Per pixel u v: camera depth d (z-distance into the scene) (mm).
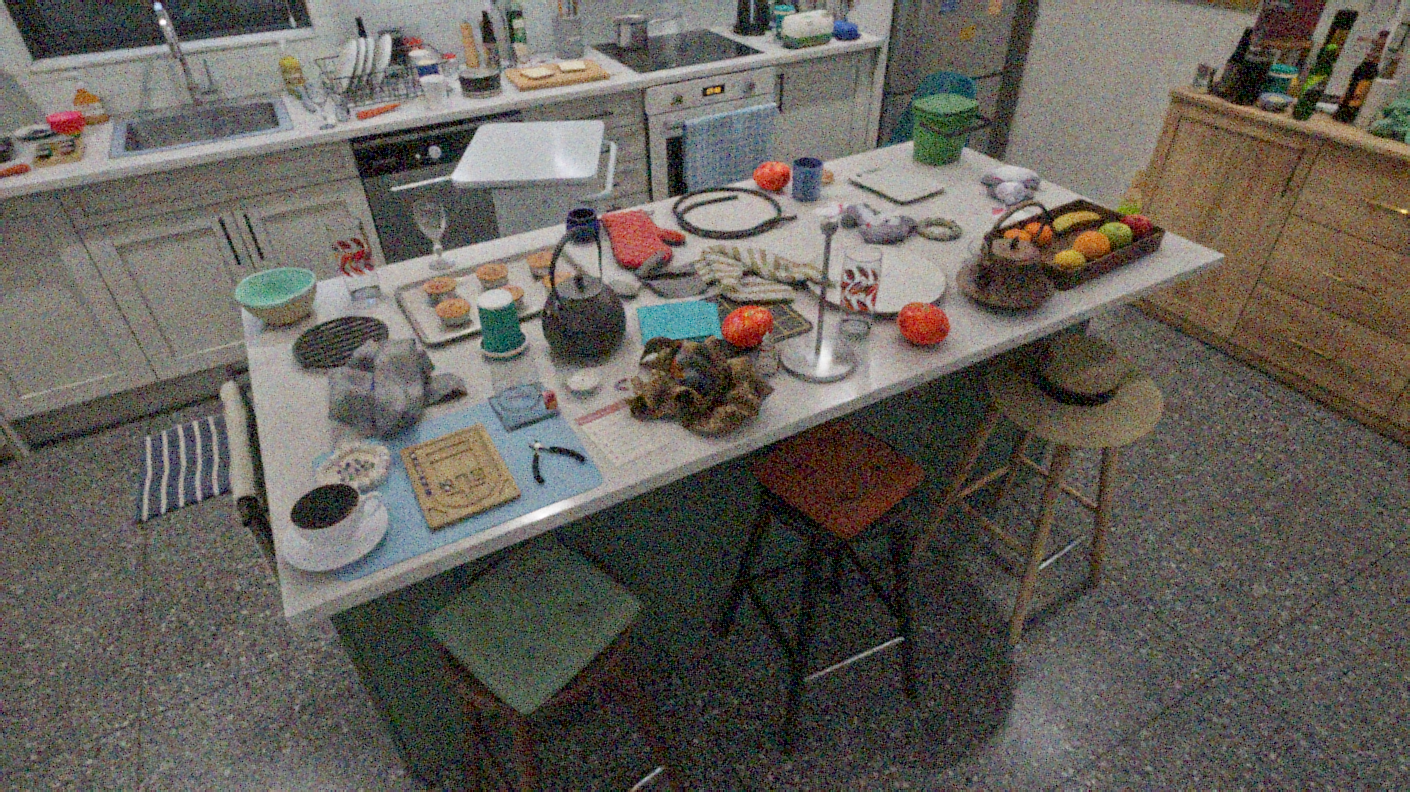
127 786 1752
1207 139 2825
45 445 2711
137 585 2210
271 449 1284
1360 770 1732
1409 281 2419
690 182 3258
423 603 1480
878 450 1592
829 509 1462
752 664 1972
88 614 2132
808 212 1989
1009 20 3615
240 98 2869
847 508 1462
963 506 2038
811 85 3433
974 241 1843
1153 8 3276
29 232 2344
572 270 1759
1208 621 2051
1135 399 1741
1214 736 1801
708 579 1902
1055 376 1707
